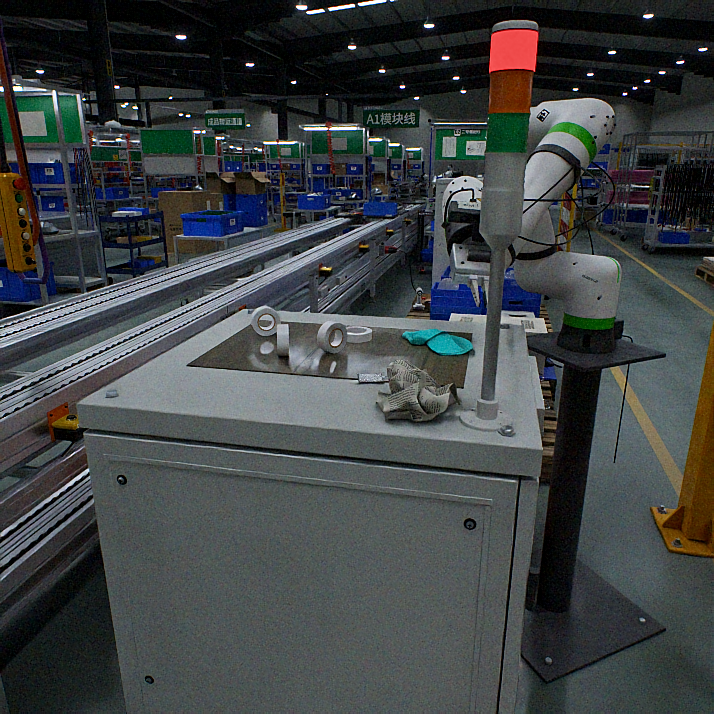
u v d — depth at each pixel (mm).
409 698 885
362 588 842
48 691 1622
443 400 772
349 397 876
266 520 843
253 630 912
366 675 889
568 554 1829
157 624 953
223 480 839
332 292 5247
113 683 1648
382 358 1043
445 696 868
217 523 864
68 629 1838
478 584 798
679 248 10029
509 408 839
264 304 3301
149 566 919
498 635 816
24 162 1961
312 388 911
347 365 1007
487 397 780
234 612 909
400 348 1100
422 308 5240
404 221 7917
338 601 859
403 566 816
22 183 1799
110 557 931
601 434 3181
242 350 1085
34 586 1713
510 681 839
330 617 871
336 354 1064
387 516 797
